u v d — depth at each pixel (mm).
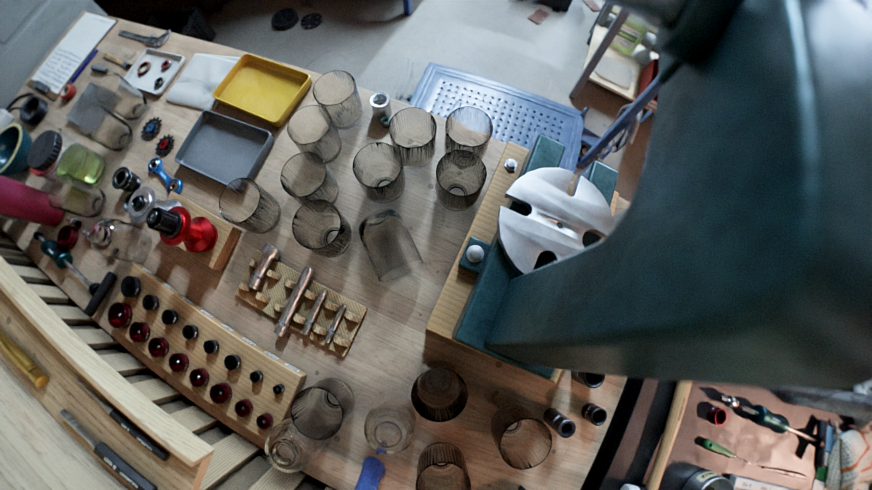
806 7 68
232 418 454
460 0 1837
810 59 62
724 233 78
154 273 528
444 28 1772
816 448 434
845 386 60
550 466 473
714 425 468
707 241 85
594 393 503
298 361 505
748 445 457
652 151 145
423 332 523
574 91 1614
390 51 1720
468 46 1742
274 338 512
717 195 87
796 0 70
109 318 465
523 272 373
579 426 490
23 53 612
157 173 566
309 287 526
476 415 493
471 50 1735
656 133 147
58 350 239
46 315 263
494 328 344
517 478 468
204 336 483
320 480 459
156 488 226
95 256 530
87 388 242
